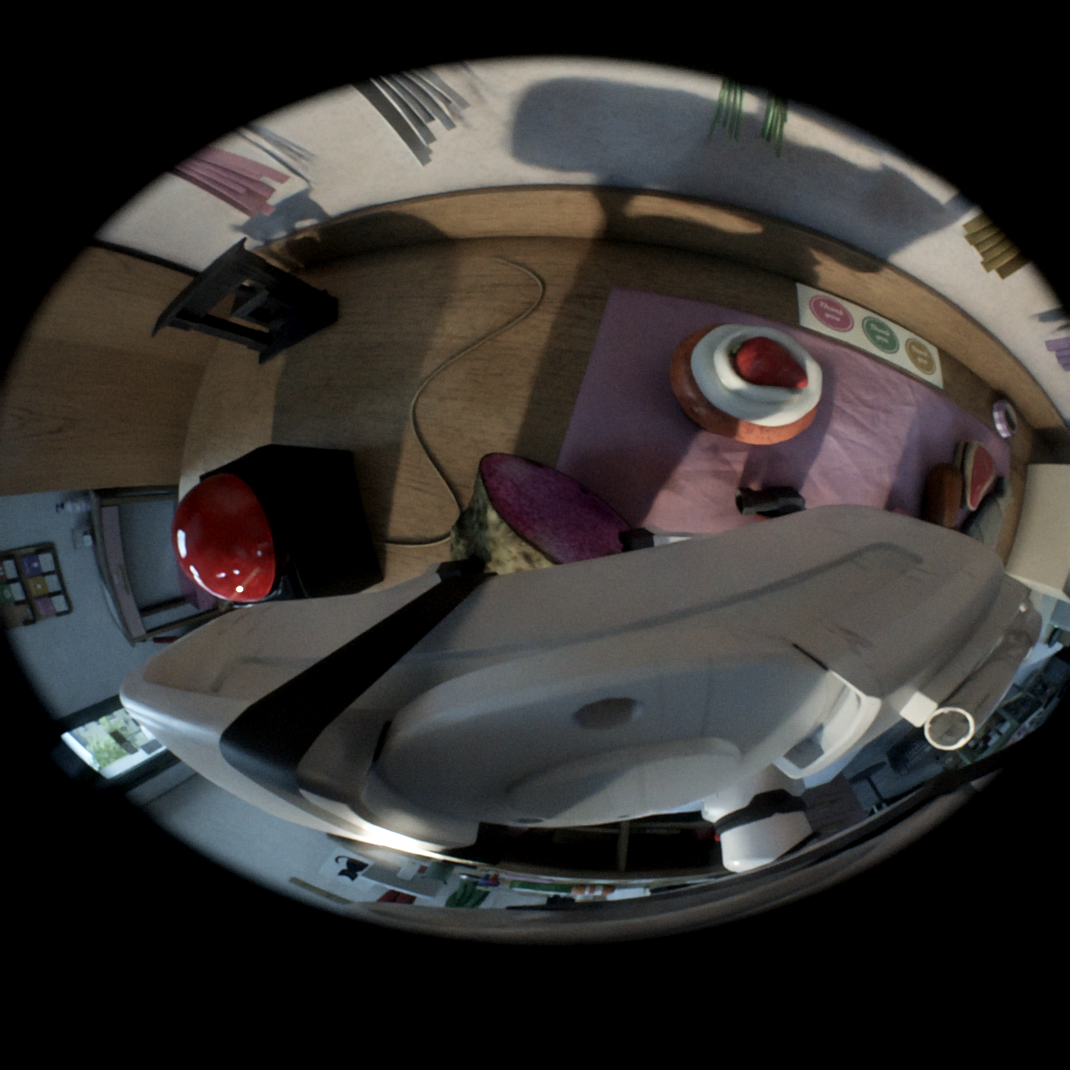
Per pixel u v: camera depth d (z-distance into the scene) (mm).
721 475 183
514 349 194
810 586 52
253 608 74
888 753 881
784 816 141
